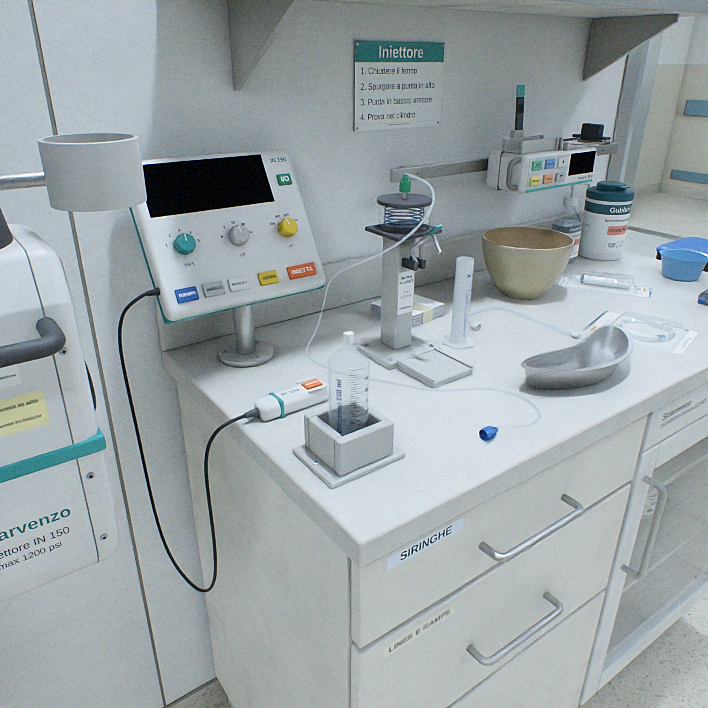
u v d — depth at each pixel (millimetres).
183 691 1380
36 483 501
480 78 1263
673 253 1433
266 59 988
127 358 1027
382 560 694
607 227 1483
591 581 1079
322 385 873
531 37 1306
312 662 862
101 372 1011
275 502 825
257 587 978
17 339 454
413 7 1113
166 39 892
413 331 1121
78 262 930
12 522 500
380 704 803
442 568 775
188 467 1133
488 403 888
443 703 908
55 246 902
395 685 808
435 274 1355
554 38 1346
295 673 932
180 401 1069
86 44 836
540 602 985
